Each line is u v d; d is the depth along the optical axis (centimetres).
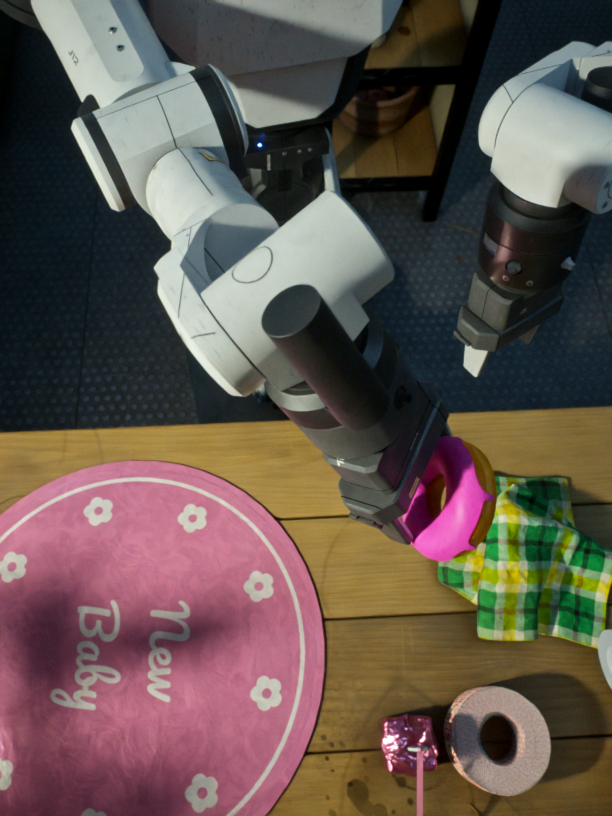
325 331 32.8
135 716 66.6
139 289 190.8
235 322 35.8
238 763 65.1
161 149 52.3
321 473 77.5
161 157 52.4
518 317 63.7
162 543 73.6
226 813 63.5
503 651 69.9
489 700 64.9
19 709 66.8
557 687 68.6
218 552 73.3
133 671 68.3
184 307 37.5
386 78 153.5
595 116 47.9
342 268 35.7
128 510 75.1
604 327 187.7
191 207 44.6
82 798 63.8
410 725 62.8
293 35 67.6
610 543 74.6
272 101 76.3
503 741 67.0
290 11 65.0
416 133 194.7
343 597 71.9
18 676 68.0
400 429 44.3
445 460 53.7
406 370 44.3
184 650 69.2
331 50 70.4
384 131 191.7
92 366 180.7
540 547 70.1
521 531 69.3
